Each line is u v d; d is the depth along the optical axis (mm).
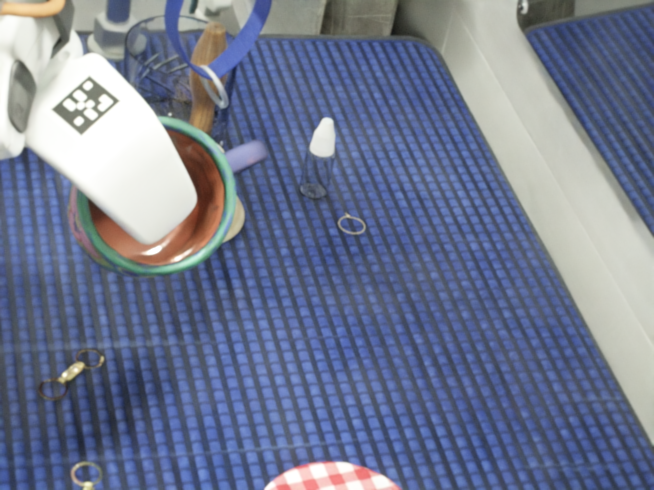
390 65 1217
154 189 673
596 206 1063
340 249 1005
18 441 816
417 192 1078
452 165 1114
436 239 1036
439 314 968
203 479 818
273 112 1128
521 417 905
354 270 992
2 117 609
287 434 858
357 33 1314
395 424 881
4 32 616
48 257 945
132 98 660
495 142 1251
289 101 1146
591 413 919
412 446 867
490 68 1257
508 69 1212
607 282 1057
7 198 986
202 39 912
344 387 897
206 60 914
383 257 1007
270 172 1063
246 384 884
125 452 823
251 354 908
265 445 847
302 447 850
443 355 937
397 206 1059
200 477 819
